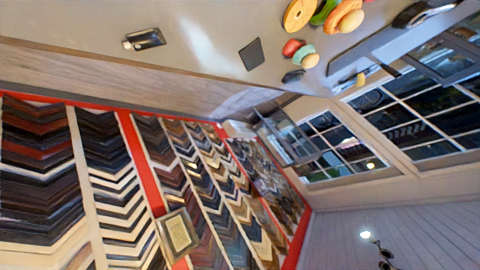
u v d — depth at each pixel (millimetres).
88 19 225
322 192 2283
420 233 1295
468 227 1188
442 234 1211
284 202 1925
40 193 608
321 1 329
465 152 1472
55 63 805
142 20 249
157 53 313
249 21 316
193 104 1659
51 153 711
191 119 1789
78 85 972
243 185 1581
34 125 733
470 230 1157
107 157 873
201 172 1290
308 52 395
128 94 1193
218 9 273
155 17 251
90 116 958
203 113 1944
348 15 304
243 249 1074
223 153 1715
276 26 351
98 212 689
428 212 1519
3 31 206
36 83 870
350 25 312
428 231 1285
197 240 863
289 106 2530
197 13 267
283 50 432
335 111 2153
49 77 863
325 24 334
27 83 853
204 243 914
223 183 1390
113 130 1000
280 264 1235
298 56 408
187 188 1083
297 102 2438
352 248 1402
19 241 507
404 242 1264
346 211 2120
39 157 675
